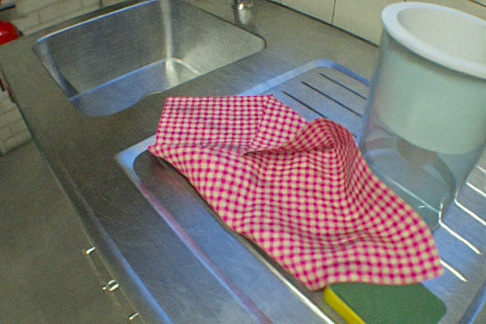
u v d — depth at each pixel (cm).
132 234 36.2
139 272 33.1
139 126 48.8
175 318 29.9
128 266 33.4
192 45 89.0
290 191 40.9
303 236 35.7
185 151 41.3
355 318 28.5
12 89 56.2
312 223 38.0
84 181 41.3
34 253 134.1
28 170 168.0
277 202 39.7
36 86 56.9
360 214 37.6
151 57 94.2
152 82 88.8
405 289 29.0
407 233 32.7
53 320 114.5
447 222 38.2
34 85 57.1
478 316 29.2
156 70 93.1
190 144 42.3
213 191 39.0
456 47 32.5
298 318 30.7
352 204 38.7
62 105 52.6
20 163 171.5
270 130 48.1
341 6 69.3
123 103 82.3
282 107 49.9
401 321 26.9
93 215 37.7
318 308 31.1
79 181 41.3
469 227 37.6
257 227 35.8
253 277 33.7
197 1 84.0
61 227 144.2
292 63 61.6
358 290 29.1
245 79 57.5
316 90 56.6
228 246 36.2
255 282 33.4
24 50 67.5
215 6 81.4
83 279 127.4
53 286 124.2
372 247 32.0
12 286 122.4
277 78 58.1
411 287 29.1
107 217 37.6
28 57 65.0
